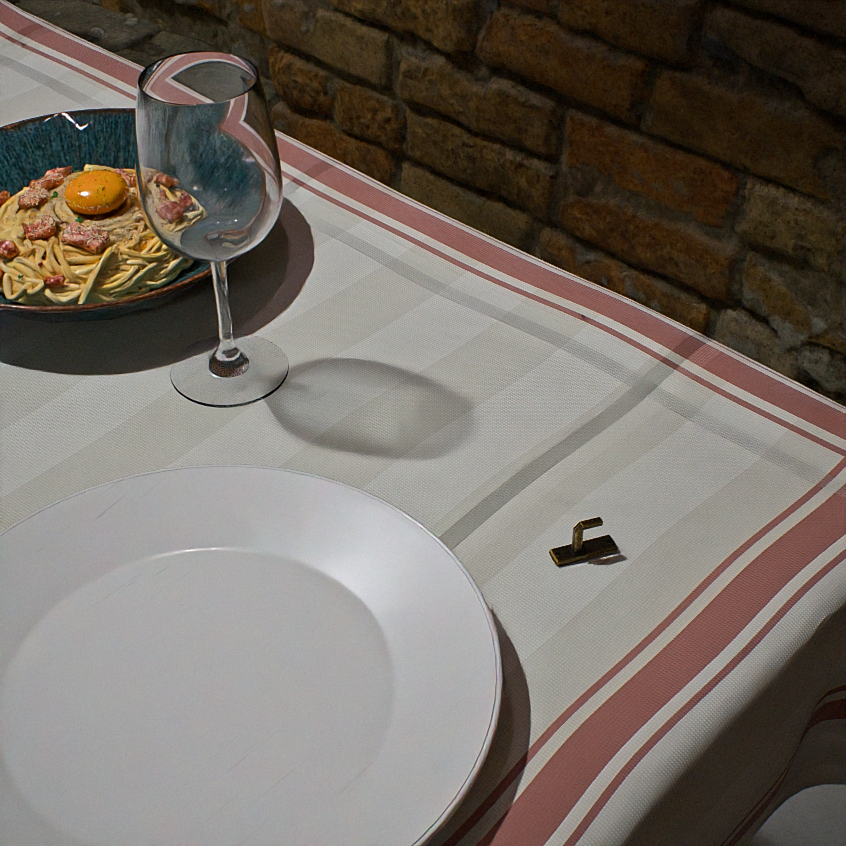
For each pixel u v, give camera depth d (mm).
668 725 636
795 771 809
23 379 833
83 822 595
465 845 593
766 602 694
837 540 727
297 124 1946
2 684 650
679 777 624
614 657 672
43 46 1156
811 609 693
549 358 847
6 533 704
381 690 648
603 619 691
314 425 802
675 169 1544
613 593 704
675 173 1547
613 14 1496
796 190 1459
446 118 1754
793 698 691
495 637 652
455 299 893
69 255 881
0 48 1158
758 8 1376
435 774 601
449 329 870
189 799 604
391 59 1769
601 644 679
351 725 633
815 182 1435
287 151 1022
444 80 1711
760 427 798
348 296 896
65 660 662
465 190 1796
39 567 697
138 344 859
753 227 1502
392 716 637
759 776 714
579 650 676
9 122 1068
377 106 1822
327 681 652
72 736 629
